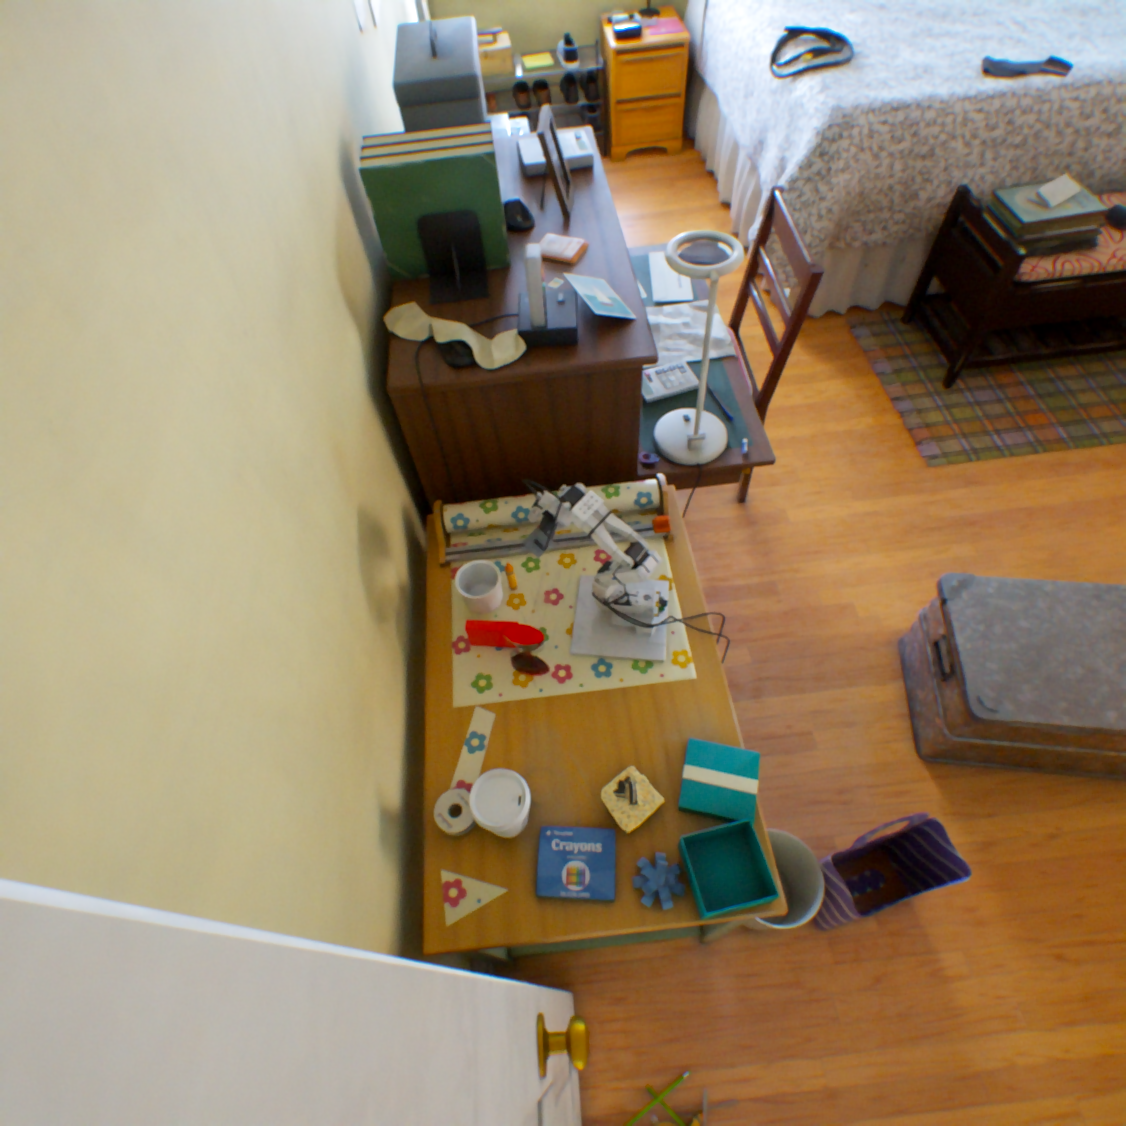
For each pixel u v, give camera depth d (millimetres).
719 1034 1509
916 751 1823
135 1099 119
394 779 1073
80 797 402
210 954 146
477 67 1316
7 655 362
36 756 373
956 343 2543
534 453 1390
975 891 1629
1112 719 1494
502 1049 512
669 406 1601
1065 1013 1483
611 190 3608
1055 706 1520
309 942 200
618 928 975
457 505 1368
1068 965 1532
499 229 1317
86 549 433
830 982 1548
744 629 2074
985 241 2258
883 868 1672
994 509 2257
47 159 443
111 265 498
